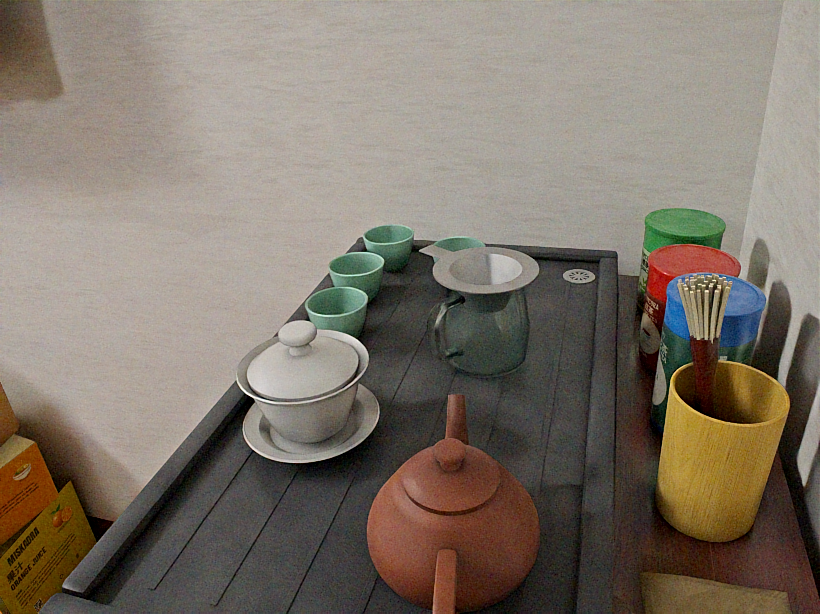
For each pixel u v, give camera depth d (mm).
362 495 438
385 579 344
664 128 713
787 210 573
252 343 1031
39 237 1052
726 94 679
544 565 378
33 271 1094
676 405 400
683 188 738
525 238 820
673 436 410
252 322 1010
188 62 833
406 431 494
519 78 731
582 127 737
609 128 730
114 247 1017
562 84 721
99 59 866
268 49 796
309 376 442
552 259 739
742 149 700
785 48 611
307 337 446
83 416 1243
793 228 551
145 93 872
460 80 750
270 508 431
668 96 697
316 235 903
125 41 843
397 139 805
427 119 783
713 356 405
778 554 409
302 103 817
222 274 982
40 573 1241
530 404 513
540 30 701
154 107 878
